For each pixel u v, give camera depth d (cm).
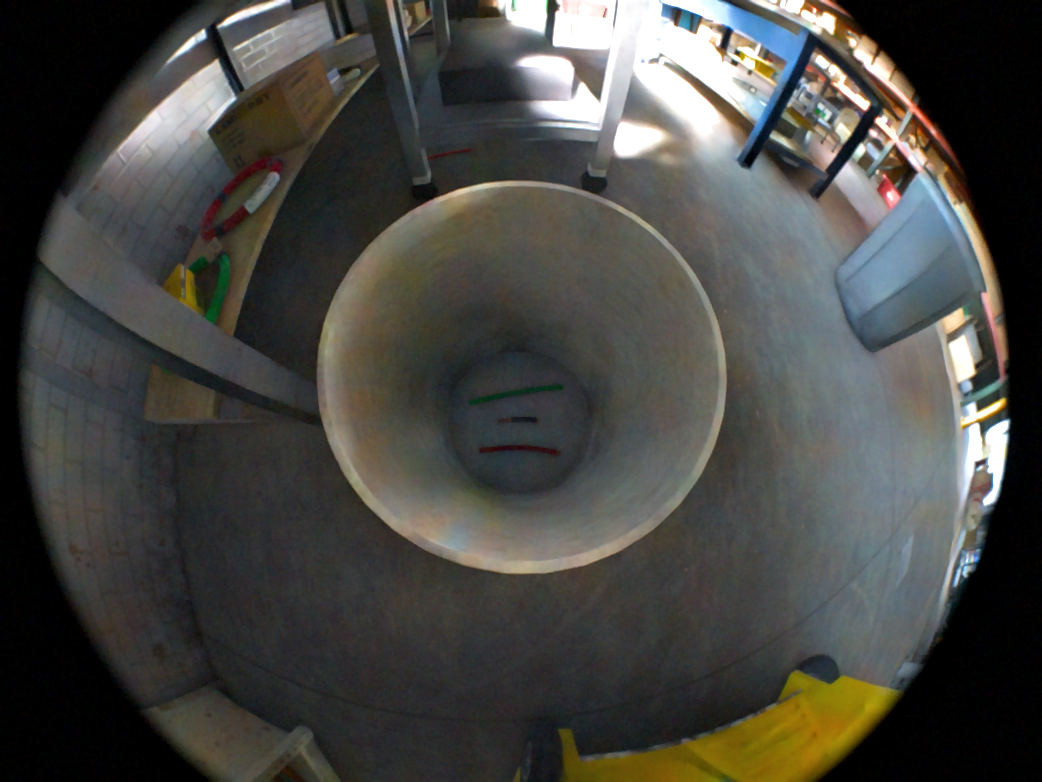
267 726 23.6
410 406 36.9
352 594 45.7
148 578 26.1
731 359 58.7
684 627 43.2
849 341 61.2
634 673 40.6
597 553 15.9
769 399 56.1
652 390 30.3
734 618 42.5
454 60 46.7
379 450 23.5
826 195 87.8
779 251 69.4
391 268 25.1
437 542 16.2
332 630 42.9
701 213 71.5
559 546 18.2
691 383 22.7
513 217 27.4
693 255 66.5
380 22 22.7
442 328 39.7
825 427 53.7
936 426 49.2
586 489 34.1
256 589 43.8
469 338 47.3
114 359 29.0
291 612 43.1
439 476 34.9
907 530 38.4
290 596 44.3
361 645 42.3
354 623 43.8
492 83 48.4
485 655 42.9
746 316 61.9
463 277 34.0
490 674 41.6
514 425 54.3
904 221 24.6
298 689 36.1
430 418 45.1
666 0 57.0
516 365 57.4
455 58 47.3
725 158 83.4
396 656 42.1
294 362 58.7
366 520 50.1
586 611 45.5
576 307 39.1
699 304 21.0
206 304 41.4
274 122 45.3
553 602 46.2
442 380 48.8
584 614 45.3
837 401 55.6
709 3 36.5
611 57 34.6
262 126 44.3
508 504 39.3
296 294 63.8
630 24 25.0
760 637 39.8
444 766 31.4
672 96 100.9
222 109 42.9
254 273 66.8
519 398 55.7
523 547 18.8
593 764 22.8
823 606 38.9
